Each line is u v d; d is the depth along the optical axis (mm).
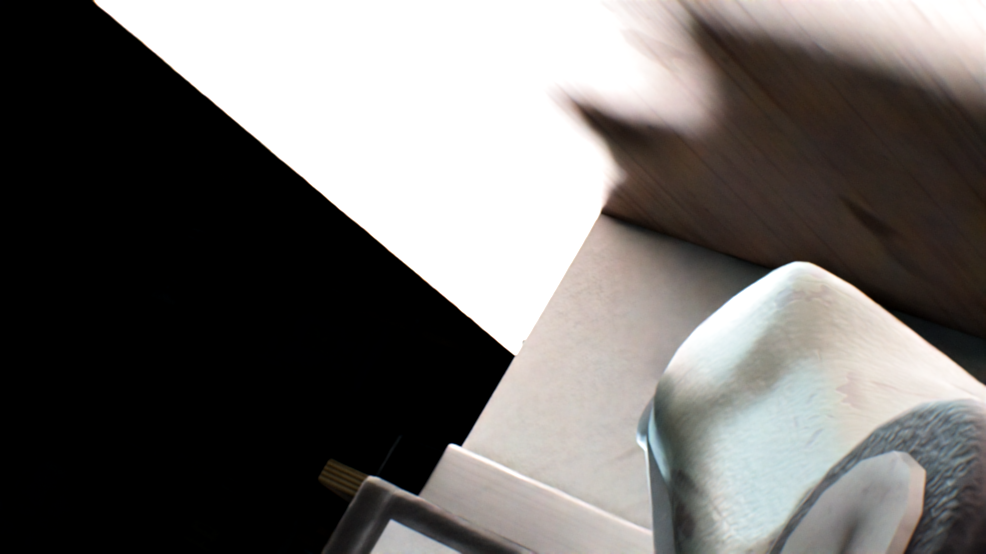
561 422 426
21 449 5670
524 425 430
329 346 5166
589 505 411
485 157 454
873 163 341
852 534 87
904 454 88
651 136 387
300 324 5262
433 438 1404
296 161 547
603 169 419
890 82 310
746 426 105
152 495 5298
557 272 507
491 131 436
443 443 1397
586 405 425
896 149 331
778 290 111
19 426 5656
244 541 5009
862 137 334
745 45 327
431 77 425
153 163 5599
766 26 316
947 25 284
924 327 394
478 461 429
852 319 110
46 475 5870
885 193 350
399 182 511
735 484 102
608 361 427
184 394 6090
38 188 6125
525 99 406
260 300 5380
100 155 5893
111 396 6129
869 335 109
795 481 98
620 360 426
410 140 473
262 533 4989
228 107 535
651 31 342
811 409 103
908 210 351
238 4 451
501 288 551
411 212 530
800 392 105
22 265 6260
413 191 511
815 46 313
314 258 5572
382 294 5128
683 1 325
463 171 473
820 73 321
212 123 4844
